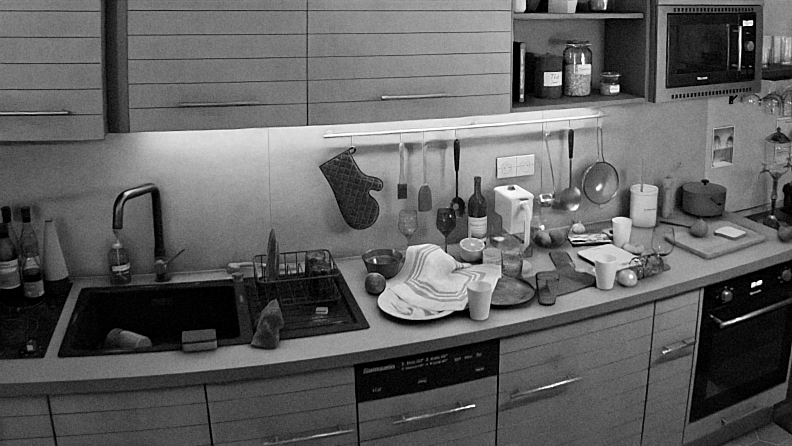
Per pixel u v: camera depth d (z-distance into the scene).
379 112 2.098
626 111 2.854
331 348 1.713
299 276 2.178
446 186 2.528
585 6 2.759
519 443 1.931
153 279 2.064
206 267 2.174
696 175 3.026
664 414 2.169
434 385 1.813
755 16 2.696
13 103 1.590
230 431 1.579
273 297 2.023
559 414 1.987
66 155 1.993
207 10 1.889
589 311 1.996
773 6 3.220
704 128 3.038
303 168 2.312
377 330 1.831
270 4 1.961
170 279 2.079
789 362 2.438
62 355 1.502
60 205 1.981
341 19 2.047
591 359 2.029
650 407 2.140
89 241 2.017
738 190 3.149
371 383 1.738
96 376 1.441
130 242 2.073
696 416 2.234
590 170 2.786
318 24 2.019
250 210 2.238
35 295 1.783
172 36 1.849
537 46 2.672
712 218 2.797
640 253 2.420
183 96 1.862
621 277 2.136
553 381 1.974
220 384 1.573
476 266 2.324
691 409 2.221
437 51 2.172
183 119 1.862
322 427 1.681
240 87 1.928
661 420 2.165
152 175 2.106
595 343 2.033
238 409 1.590
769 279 2.353
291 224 2.295
